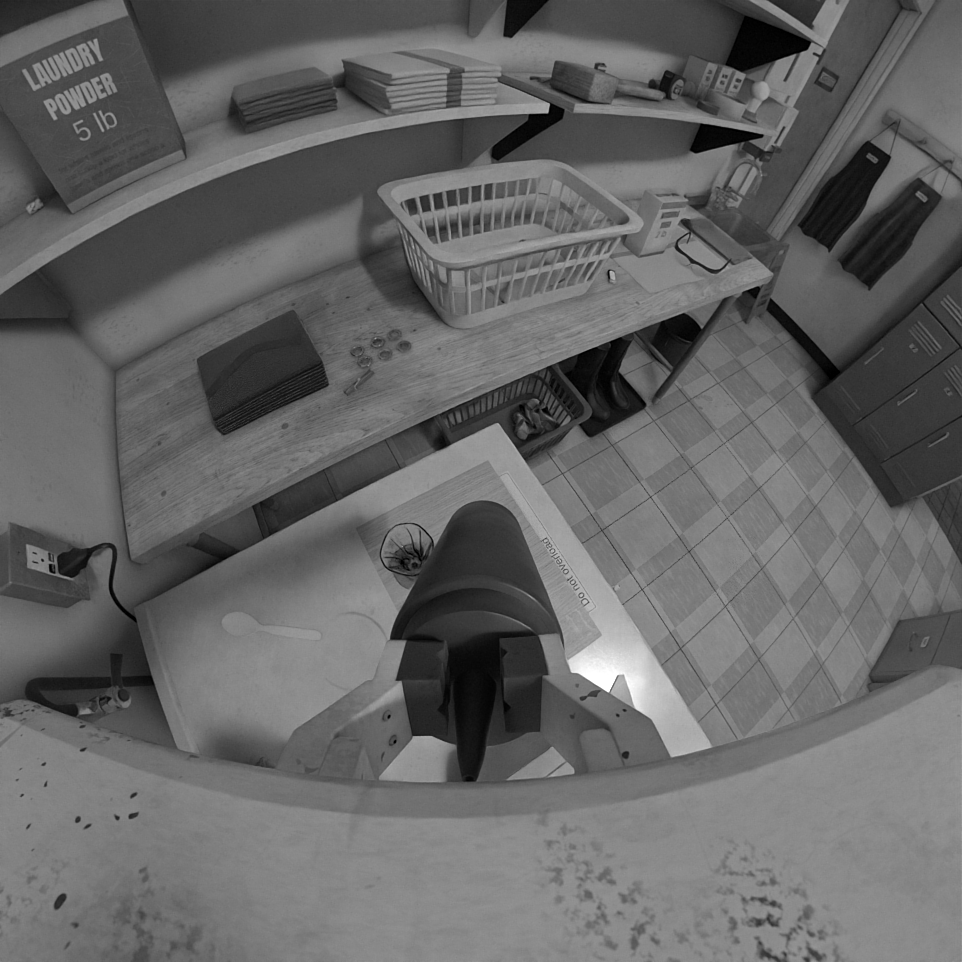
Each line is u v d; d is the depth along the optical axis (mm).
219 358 652
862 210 1432
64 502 420
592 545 1558
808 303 2096
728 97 697
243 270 734
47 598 309
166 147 338
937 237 1165
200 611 450
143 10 242
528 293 849
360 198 750
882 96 1003
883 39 784
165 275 622
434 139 705
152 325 688
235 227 641
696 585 1515
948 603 1535
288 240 741
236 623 450
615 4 526
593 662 473
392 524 527
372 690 69
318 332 770
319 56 443
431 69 391
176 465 617
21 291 379
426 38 493
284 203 661
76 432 501
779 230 1930
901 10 644
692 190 1259
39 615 298
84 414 540
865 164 1277
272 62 413
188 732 375
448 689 87
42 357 443
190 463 622
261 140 386
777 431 1918
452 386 733
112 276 543
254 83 400
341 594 484
